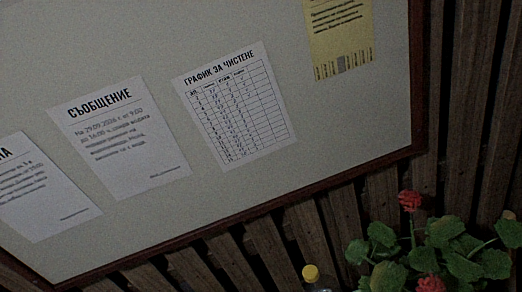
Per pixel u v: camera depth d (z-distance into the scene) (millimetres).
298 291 1057
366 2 550
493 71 1277
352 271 1057
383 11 566
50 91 526
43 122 552
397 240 852
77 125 567
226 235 832
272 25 541
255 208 766
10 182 602
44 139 570
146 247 774
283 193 767
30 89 518
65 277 775
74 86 530
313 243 929
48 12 464
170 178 673
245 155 679
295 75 601
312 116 660
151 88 558
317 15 545
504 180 947
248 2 512
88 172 626
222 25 524
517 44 683
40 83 516
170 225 750
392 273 705
